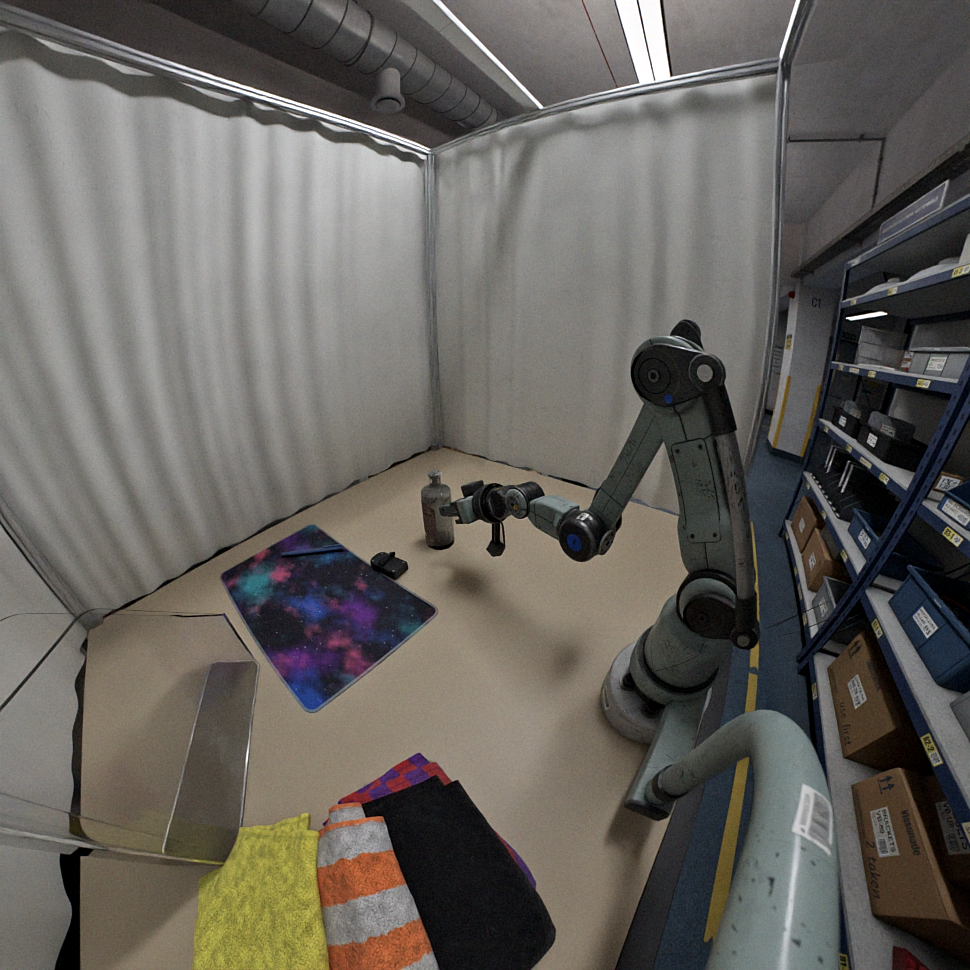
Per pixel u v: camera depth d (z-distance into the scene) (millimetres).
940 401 692
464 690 386
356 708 351
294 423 716
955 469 599
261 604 497
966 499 378
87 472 335
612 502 339
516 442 957
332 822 169
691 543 246
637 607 497
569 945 115
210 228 390
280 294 574
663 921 119
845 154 919
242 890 116
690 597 245
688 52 706
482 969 88
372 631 471
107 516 378
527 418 920
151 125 220
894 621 530
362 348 803
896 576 664
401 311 873
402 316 884
